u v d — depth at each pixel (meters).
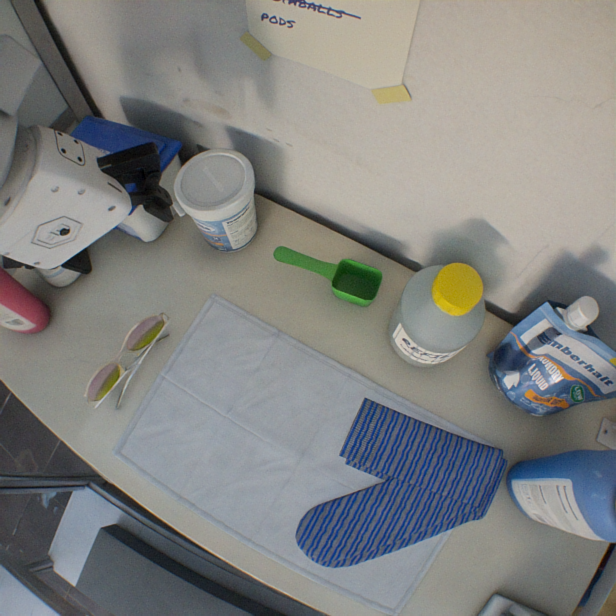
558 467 0.338
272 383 0.512
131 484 0.472
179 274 0.561
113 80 0.523
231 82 0.422
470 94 0.289
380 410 0.495
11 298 0.441
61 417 0.498
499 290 0.509
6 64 0.151
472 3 0.216
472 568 0.431
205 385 0.511
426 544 0.444
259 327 0.535
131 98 0.549
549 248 0.388
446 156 0.366
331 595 0.427
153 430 0.493
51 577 1.113
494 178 0.355
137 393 0.510
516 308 0.521
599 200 0.297
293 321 0.538
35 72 0.172
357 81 0.338
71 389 0.511
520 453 0.477
